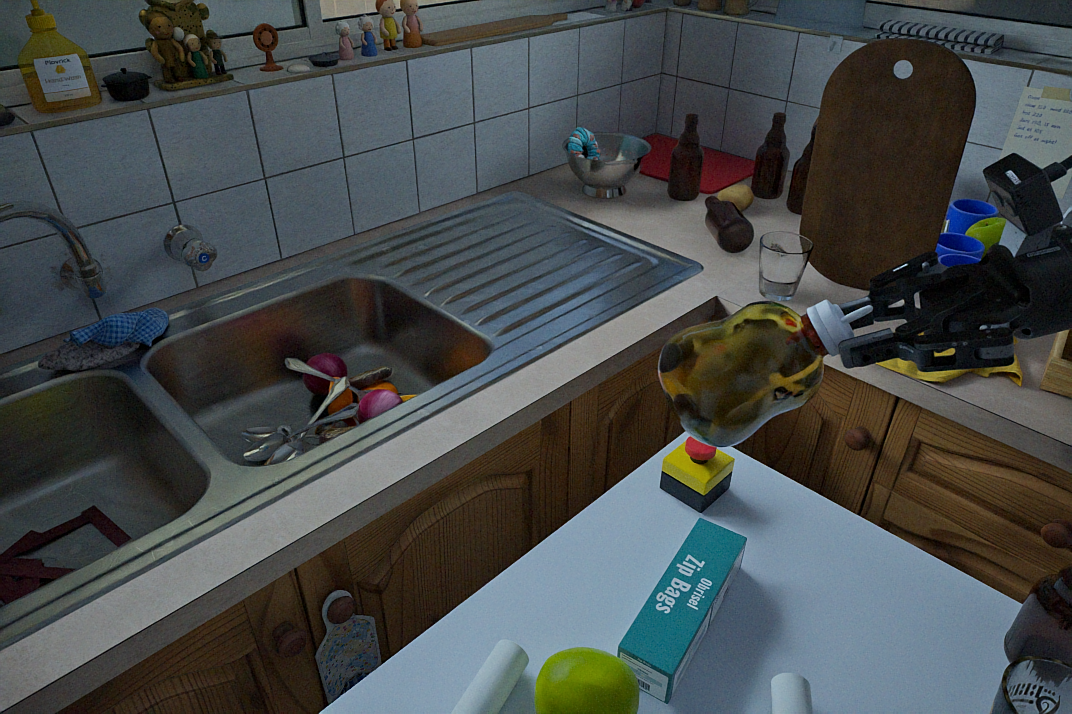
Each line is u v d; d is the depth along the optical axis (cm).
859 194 121.6
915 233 119.8
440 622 83.5
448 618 84.0
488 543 111.7
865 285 128.1
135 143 111.9
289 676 92.3
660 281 131.3
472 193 163.0
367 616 95.7
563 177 173.0
